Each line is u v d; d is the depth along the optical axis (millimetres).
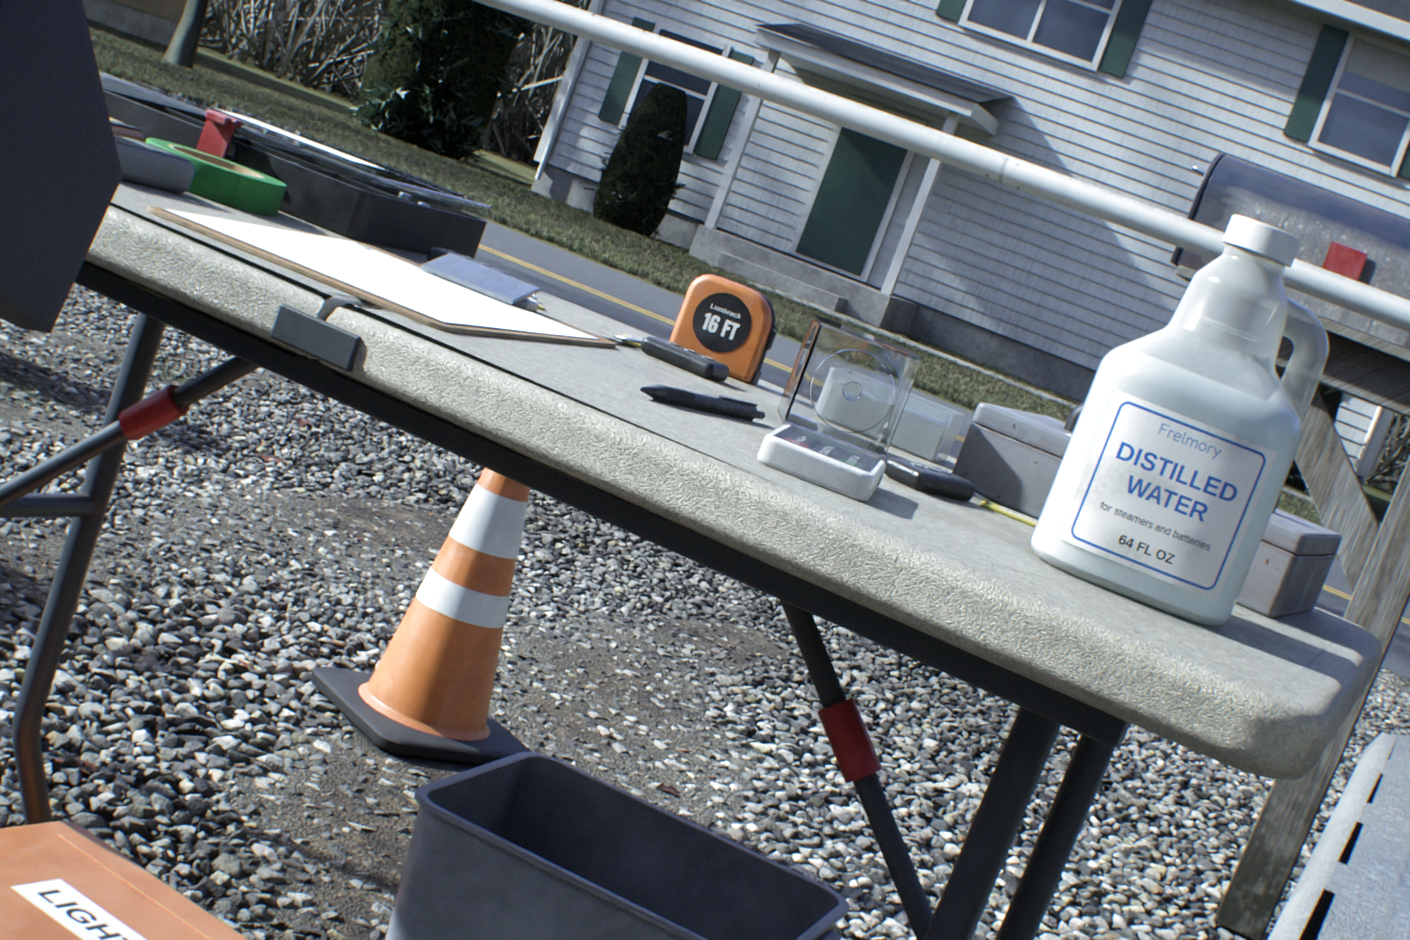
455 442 1223
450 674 2885
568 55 45659
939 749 4036
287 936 2107
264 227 1415
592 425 1127
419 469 4982
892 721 4193
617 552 4873
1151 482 1152
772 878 1591
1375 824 759
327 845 2396
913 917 1361
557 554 4573
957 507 1309
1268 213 3402
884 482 1296
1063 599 1062
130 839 2212
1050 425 1469
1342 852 687
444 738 2875
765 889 1593
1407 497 3351
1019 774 1183
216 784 2453
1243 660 1086
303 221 1625
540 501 5117
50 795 2248
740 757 3457
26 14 88
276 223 1525
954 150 1737
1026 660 1034
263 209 1547
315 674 2965
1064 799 1464
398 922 1464
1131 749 4748
